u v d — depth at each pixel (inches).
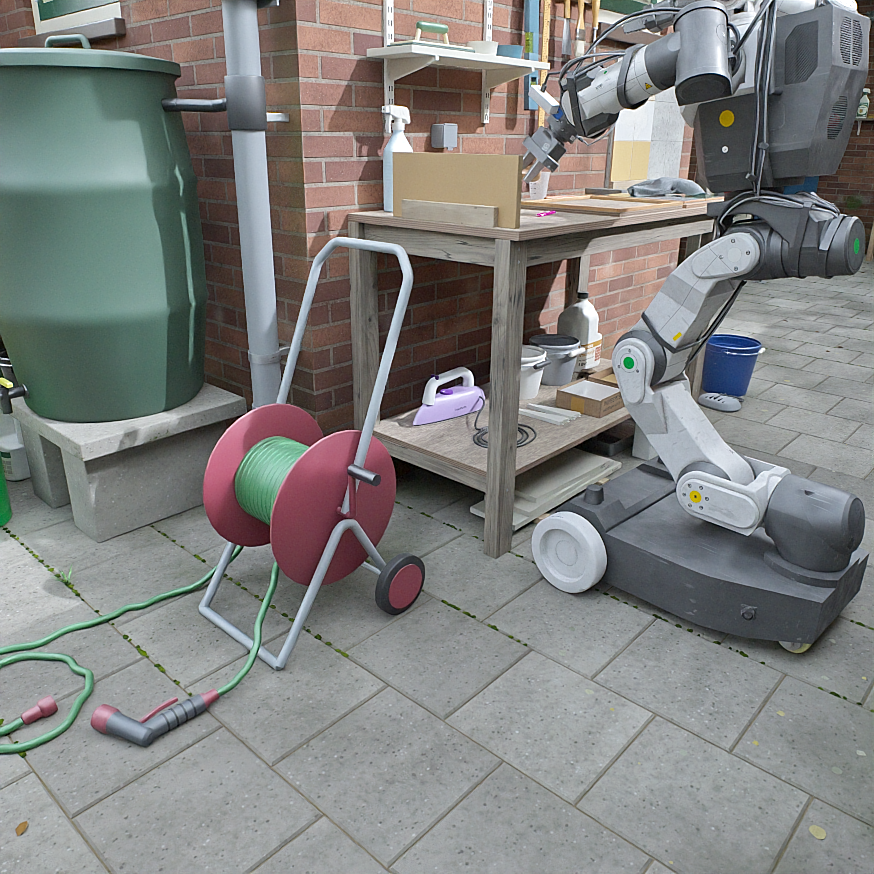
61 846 46.44
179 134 76.93
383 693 59.95
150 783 51.22
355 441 63.36
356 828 48.10
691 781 51.81
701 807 49.75
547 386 104.44
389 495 68.44
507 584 74.80
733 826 48.33
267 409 67.83
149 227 73.95
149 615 69.32
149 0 85.11
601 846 46.96
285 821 48.52
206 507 65.64
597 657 64.34
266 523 66.60
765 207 58.99
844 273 57.42
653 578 68.21
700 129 59.20
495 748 54.59
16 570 76.16
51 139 67.73
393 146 78.83
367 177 81.14
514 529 83.16
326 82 74.09
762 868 45.45
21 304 73.19
